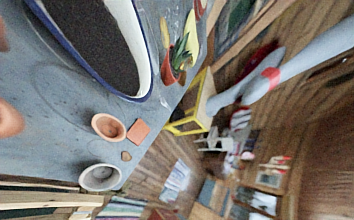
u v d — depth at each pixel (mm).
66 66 218
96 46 235
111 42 253
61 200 317
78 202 336
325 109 2539
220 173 2262
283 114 2750
